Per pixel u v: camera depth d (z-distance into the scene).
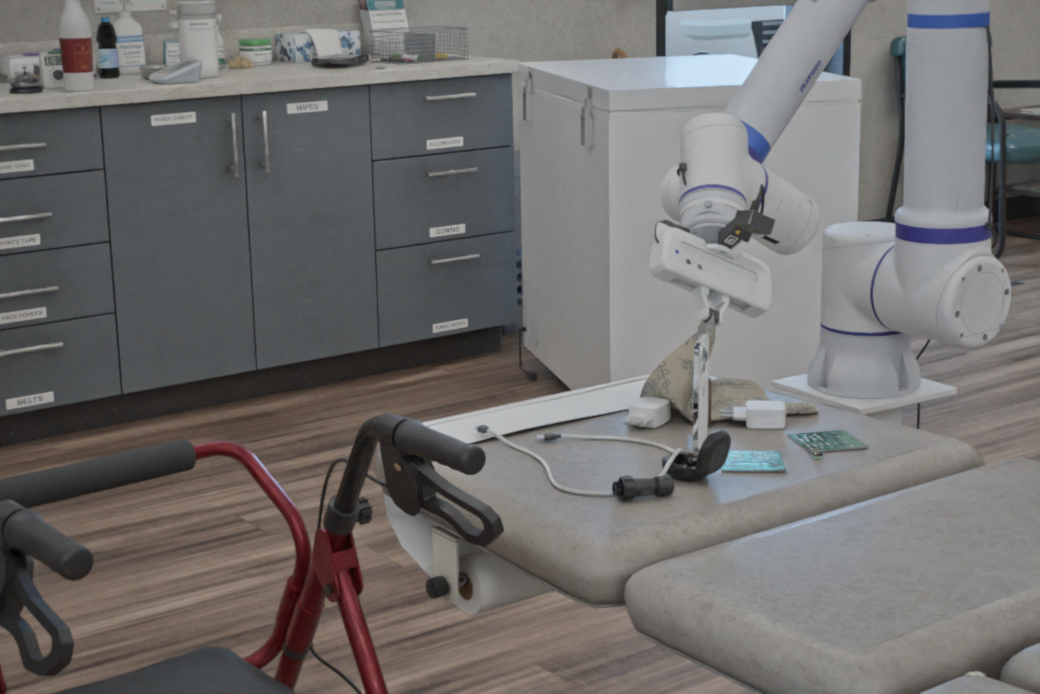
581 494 2.119
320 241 4.843
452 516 1.795
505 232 5.223
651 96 4.175
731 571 1.867
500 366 5.211
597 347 4.412
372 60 5.205
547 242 4.830
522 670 3.094
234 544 3.752
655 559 1.976
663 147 4.212
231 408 4.811
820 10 2.770
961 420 4.567
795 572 1.856
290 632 2.042
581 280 4.513
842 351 3.006
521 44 5.832
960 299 2.794
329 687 3.040
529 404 2.515
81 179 4.397
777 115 2.740
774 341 4.404
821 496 2.139
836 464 2.226
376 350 5.128
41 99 4.276
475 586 2.291
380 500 4.020
